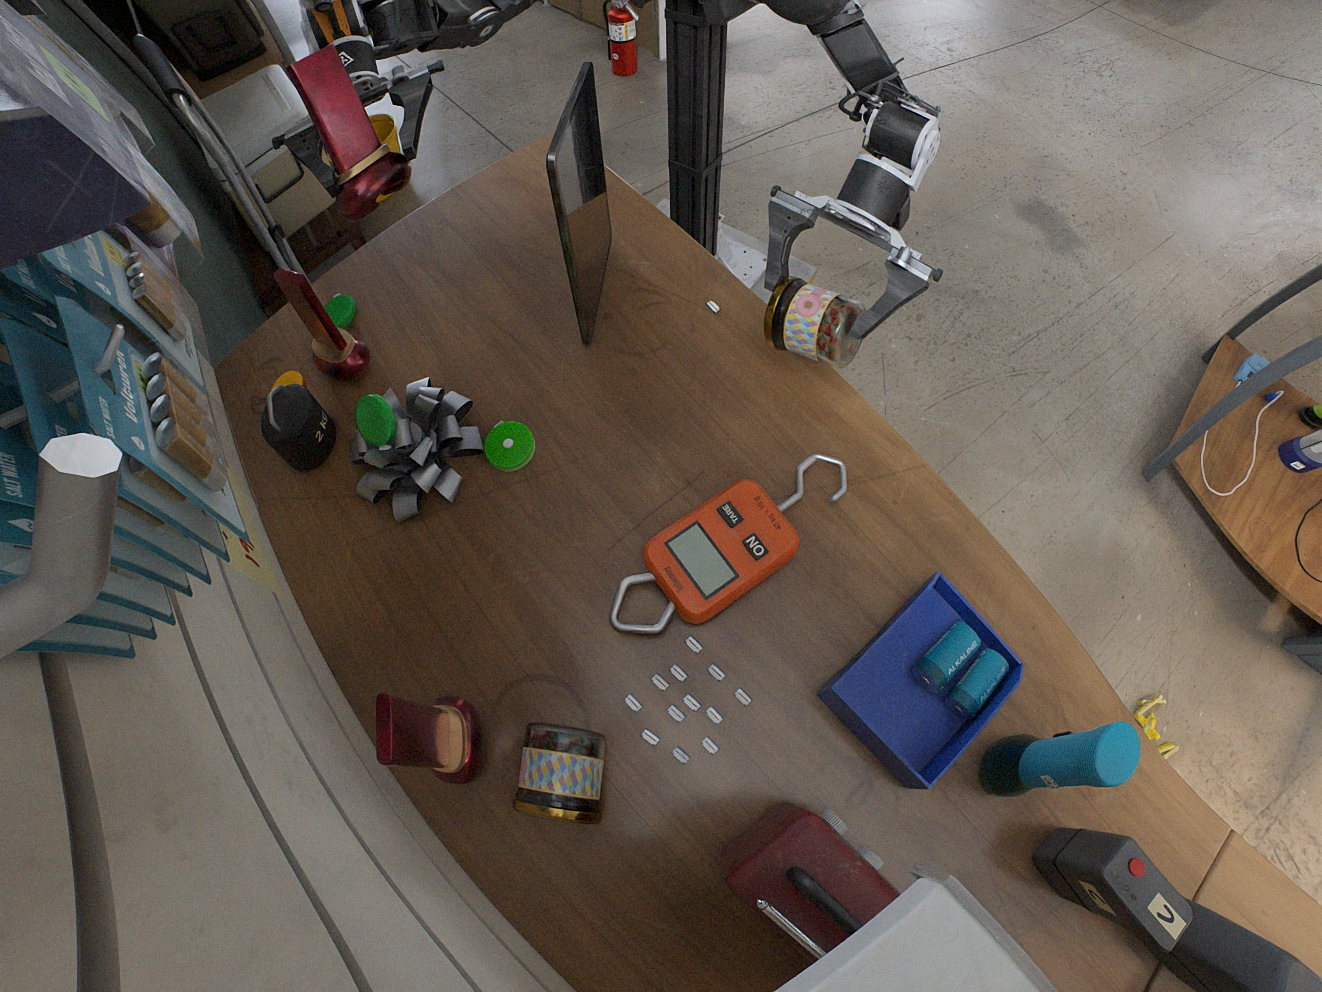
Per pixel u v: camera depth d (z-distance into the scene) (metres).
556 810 0.446
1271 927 0.440
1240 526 1.369
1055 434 1.664
